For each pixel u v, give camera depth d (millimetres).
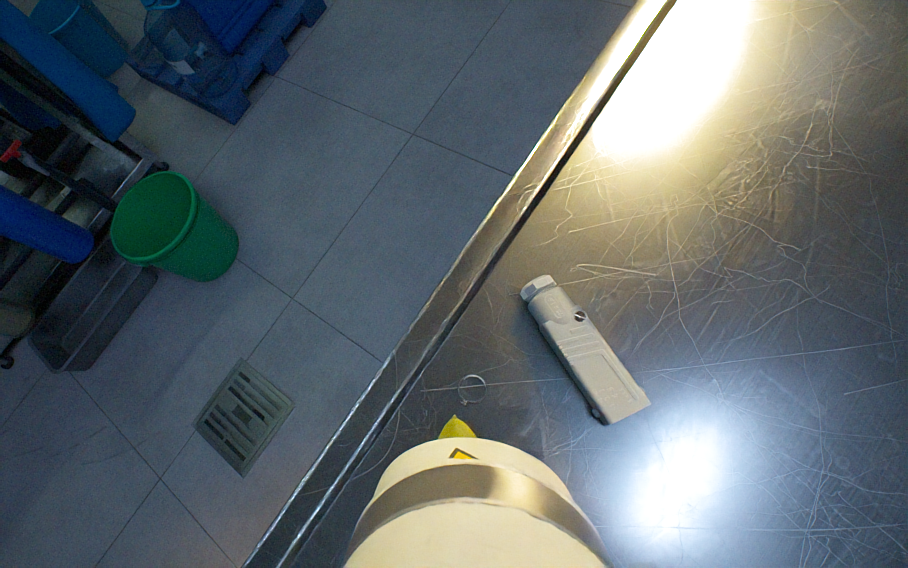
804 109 307
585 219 328
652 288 300
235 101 1584
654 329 292
